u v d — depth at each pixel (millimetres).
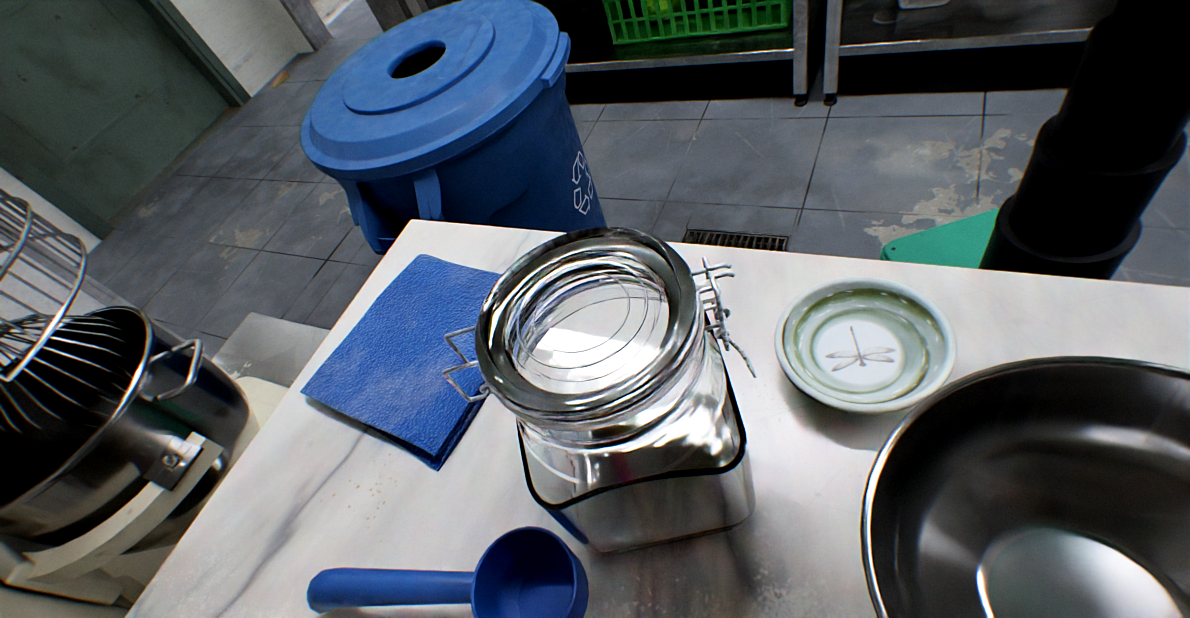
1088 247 757
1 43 2501
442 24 1202
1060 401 258
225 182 2810
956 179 1493
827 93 1784
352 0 3878
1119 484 257
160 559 774
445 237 549
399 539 373
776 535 306
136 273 2536
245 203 2615
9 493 640
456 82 1041
